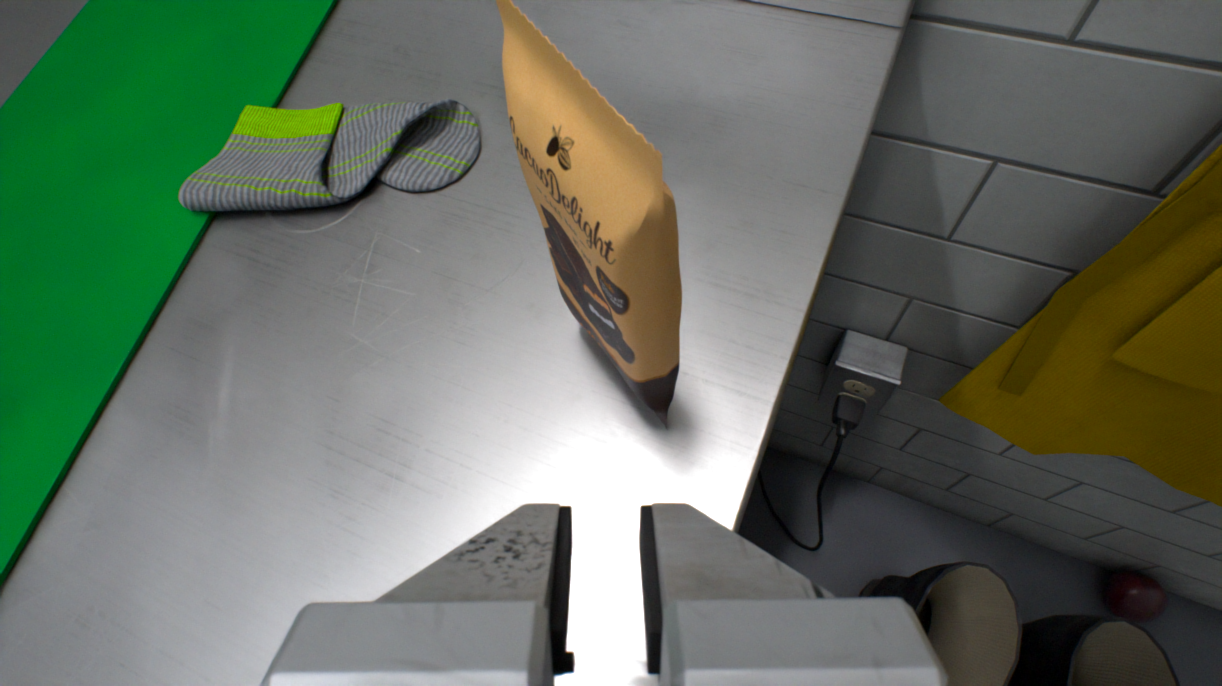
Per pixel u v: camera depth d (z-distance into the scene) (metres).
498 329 0.325
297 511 0.293
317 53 0.439
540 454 0.293
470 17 0.439
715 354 0.306
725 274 0.325
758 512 1.144
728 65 0.392
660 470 0.284
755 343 0.306
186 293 0.357
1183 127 0.392
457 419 0.305
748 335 0.309
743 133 0.366
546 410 0.302
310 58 0.437
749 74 0.387
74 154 0.412
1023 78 0.406
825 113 0.366
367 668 0.067
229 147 0.393
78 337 0.345
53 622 0.282
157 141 0.409
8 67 0.469
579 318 0.272
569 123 0.164
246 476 0.303
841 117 0.364
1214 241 0.405
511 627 0.071
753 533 1.129
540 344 0.319
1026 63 0.397
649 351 0.224
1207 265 0.419
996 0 0.373
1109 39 0.367
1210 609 1.005
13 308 0.359
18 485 0.309
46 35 0.482
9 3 0.507
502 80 0.407
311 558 0.282
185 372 0.333
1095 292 0.478
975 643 0.792
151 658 0.271
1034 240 0.516
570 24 0.424
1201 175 0.374
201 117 0.415
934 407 0.815
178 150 0.403
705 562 0.089
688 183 0.354
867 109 0.364
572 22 0.425
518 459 0.293
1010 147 0.452
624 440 0.292
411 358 0.323
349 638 0.070
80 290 0.360
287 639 0.071
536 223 0.353
